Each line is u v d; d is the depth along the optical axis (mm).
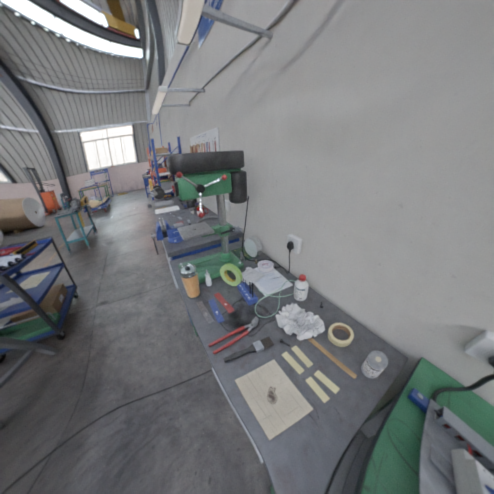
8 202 3973
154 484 706
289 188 969
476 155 326
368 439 700
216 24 1079
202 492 682
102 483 728
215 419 950
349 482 610
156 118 5019
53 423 897
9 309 1136
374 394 462
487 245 342
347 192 687
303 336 689
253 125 1083
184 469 731
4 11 5331
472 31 311
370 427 675
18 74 5592
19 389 1053
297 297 894
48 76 5835
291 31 626
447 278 428
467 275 383
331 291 888
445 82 337
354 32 449
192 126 2112
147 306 1895
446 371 460
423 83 364
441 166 387
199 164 842
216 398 1085
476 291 373
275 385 531
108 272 2462
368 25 419
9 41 5421
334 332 717
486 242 343
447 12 327
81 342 1372
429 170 417
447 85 336
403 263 554
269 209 1179
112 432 846
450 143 356
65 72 5980
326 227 824
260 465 737
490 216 330
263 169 1121
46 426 893
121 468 748
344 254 772
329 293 903
